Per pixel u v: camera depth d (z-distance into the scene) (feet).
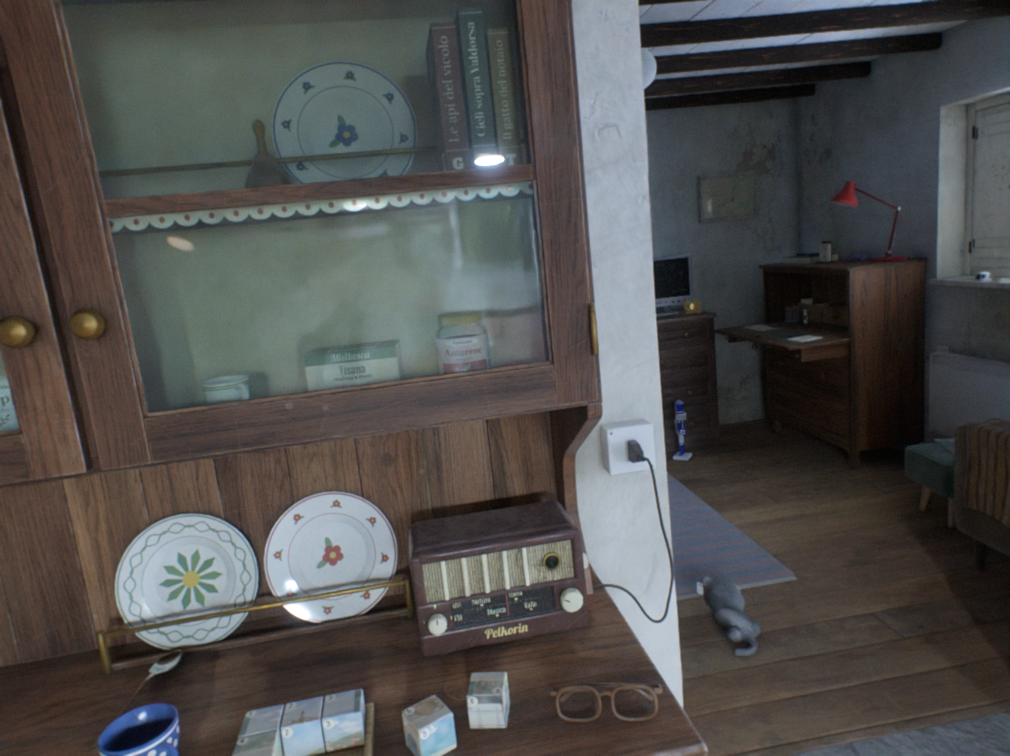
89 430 2.722
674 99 14.420
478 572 3.202
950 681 7.139
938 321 12.328
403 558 3.875
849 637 7.989
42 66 2.444
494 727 2.756
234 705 3.087
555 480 3.945
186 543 3.648
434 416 2.863
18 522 3.523
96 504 3.568
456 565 3.180
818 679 7.335
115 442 2.681
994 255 11.581
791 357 14.381
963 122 11.846
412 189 2.711
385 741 2.755
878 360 12.588
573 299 2.875
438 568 3.168
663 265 14.872
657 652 4.305
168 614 3.610
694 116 15.246
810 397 13.873
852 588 8.984
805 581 9.253
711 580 8.576
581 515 4.072
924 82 11.991
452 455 3.823
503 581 3.230
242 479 3.663
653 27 9.095
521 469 3.900
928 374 12.707
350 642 3.475
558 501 3.945
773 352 15.049
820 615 8.461
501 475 3.887
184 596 3.637
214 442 2.740
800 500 11.817
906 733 6.509
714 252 15.828
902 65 12.421
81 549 3.592
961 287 11.752
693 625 8.501
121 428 2.676
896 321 12.517
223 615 3.488
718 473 13.432
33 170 2.548
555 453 3.851
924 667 7.380
